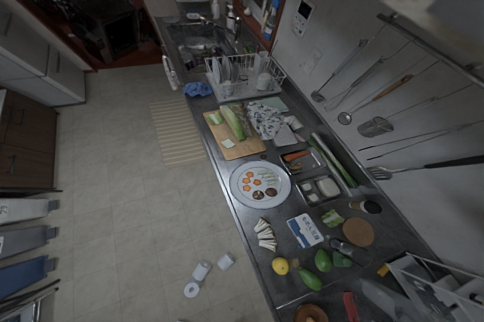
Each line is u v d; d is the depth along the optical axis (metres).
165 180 1.437
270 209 0.618
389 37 0.415
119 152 1.522
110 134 1.601
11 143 1.133
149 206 1.327
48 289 1.045
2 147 1.075
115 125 1.654
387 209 0.600
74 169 1.412
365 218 0.633
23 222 1.201
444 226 0.462
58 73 1.469
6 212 1.000
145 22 1.960
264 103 0.835
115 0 1.555
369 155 0.598
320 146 0.774
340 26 0.517
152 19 1.605
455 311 0.426
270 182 0.639
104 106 1.752
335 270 0.544
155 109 1.786
